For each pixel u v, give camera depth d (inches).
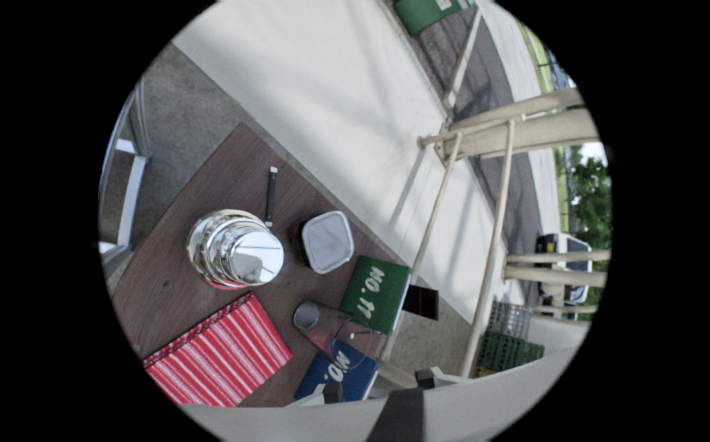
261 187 15.94
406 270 19.34
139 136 19.52
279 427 2.80
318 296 19.14
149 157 29.55
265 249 7.08
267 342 15.49
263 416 3.13
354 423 2.75
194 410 3.18
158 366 10.53
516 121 57.87
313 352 18.68
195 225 8.42
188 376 11.91
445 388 3.27
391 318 17.94
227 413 3.21
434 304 19.86
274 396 16.11
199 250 7.78
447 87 98.19
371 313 18.93
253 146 15.52
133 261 10.74
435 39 95.05
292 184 17.59
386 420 2.26
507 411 2.22
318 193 19.22
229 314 13.60
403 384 37.85
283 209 17.07
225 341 13.62
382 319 18.24
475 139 82.10
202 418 2.92
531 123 67.76
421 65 84.78
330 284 20.01
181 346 11.67
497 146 78.22
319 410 3.22
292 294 17.50
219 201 14.04
